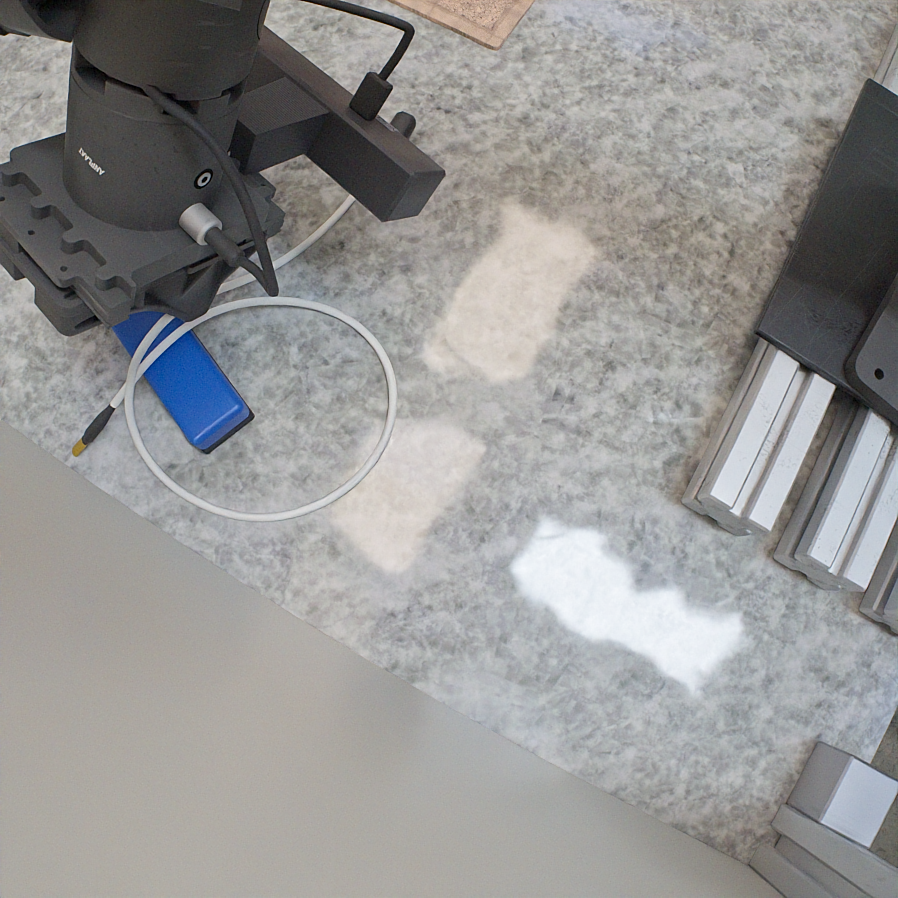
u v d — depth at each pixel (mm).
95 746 113
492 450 391
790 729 369
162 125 204
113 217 231
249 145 271
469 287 406
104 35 181
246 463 387
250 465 387
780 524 388
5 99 423
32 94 424
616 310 406
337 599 377
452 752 267
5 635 131
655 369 401
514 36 436
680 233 415
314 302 396
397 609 377
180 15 176
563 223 414
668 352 403
